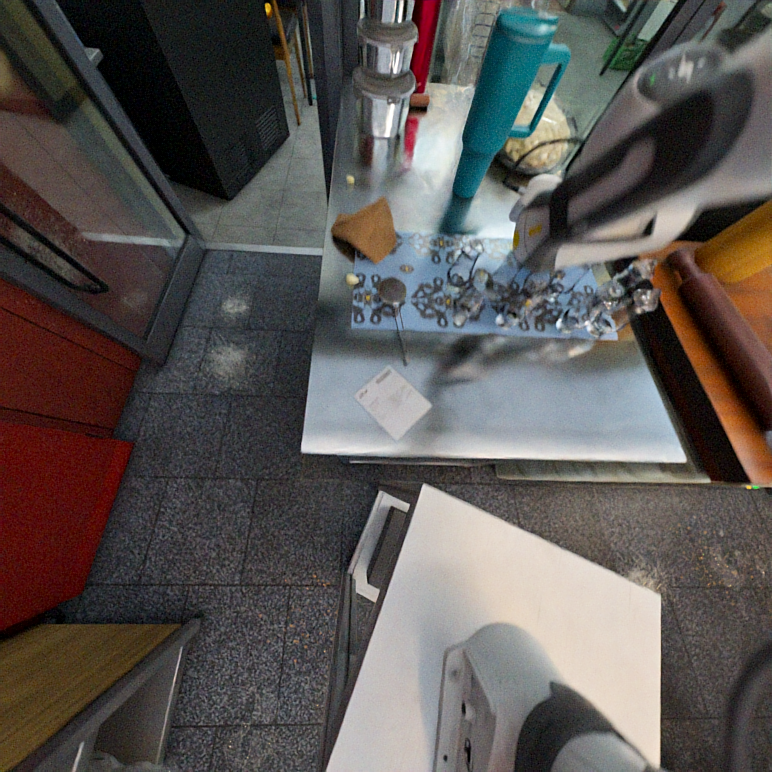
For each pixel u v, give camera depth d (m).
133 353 1.250
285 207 1.760
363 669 0.327
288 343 1.377
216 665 0.898
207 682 0.881
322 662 0.915
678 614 1.019
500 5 0.764
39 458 0.792
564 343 0.483
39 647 0.734
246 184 1.827
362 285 0.508
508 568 0.375
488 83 0.443
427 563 0.373
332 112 0.876
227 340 1.365
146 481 1.099
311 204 1.784
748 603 1.045
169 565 0.996
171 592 0.966
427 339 0.471
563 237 0.261
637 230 0.283
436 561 0.374
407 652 0.335
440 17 1.560
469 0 1.452
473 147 0.522
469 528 0.392
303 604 0.972
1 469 0.708
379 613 0.349
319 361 0.444
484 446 0.404
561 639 0.348
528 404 0.434
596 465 0.657
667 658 0.967
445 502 0.404
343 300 0.494
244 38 1.440
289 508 1.088
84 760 0.527
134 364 1.257
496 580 0.369
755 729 0.906
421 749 0.304
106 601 0.947
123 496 1.074
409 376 0.442
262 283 1.514
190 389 1.257
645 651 0.348
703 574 1.075
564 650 0.344
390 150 0.679
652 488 1.193
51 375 0.921
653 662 0.344
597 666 0.340
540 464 0.860
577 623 0.355
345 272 0.519
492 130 0.490
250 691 0.878
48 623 0.874
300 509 1.089
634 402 0.445
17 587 0.751
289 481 1.127
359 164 0.651
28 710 0.540
